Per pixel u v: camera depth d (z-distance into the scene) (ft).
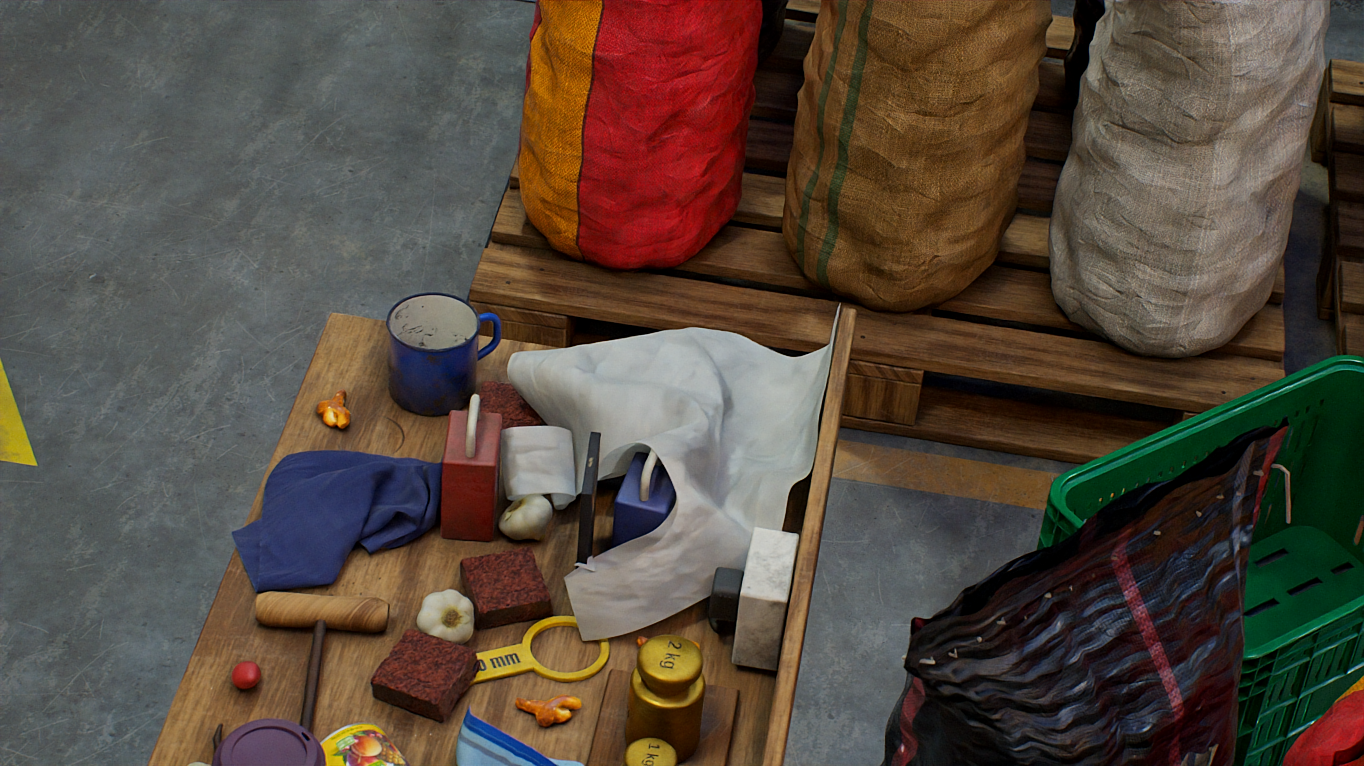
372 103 14.571
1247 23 11.578
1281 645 10.536
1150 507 7.986
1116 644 7.853
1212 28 11.535
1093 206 12.300
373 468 8.033
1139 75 11.860
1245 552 8.214
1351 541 12.337
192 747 7.321
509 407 8.345
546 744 7.421
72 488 12.158
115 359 12.843
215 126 14.311
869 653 11.741
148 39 14.877
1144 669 7.888
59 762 10.951
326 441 8.283
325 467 8.149
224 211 13.765
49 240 13.486
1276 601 12.167
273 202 13.850
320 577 7.793
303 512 7.938
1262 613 12.032
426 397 8.348
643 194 12.408
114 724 11.125
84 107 14.355
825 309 12.750
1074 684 7.785
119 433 12.455
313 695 7.438
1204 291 12.302
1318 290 13.841
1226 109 11.750
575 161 12.413
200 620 11.602
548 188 12.576
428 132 14.407
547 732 7.455
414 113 14.529
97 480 12.209
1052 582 7.697
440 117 14.518
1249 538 8.217
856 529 12.325
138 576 11.773
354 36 15.042
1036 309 12.869
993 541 12.331
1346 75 14.601
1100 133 12.128
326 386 8.475
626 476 7.812
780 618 7.509
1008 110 12.162
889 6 11.725
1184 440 11.491
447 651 7.532
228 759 6.791
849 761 11.262
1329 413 12.054
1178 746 8.087
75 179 13.877
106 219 13.646
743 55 12.304
